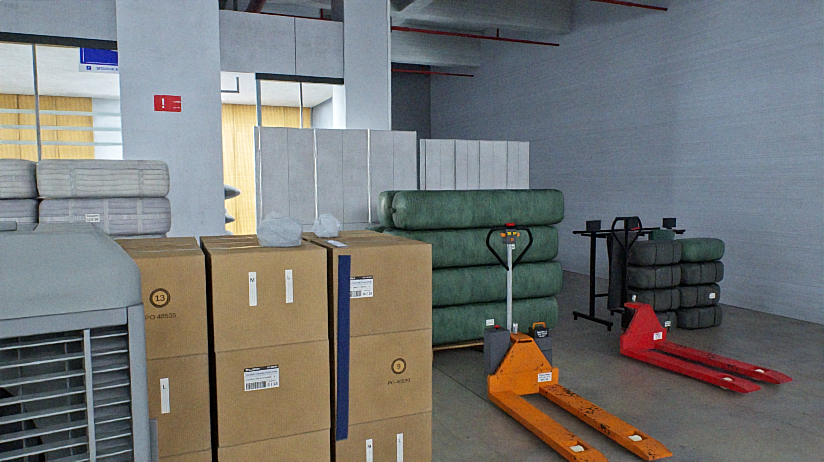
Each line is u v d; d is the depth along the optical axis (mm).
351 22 6345
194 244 2854
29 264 1039
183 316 2391
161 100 4602
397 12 8713
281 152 5738
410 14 8820
